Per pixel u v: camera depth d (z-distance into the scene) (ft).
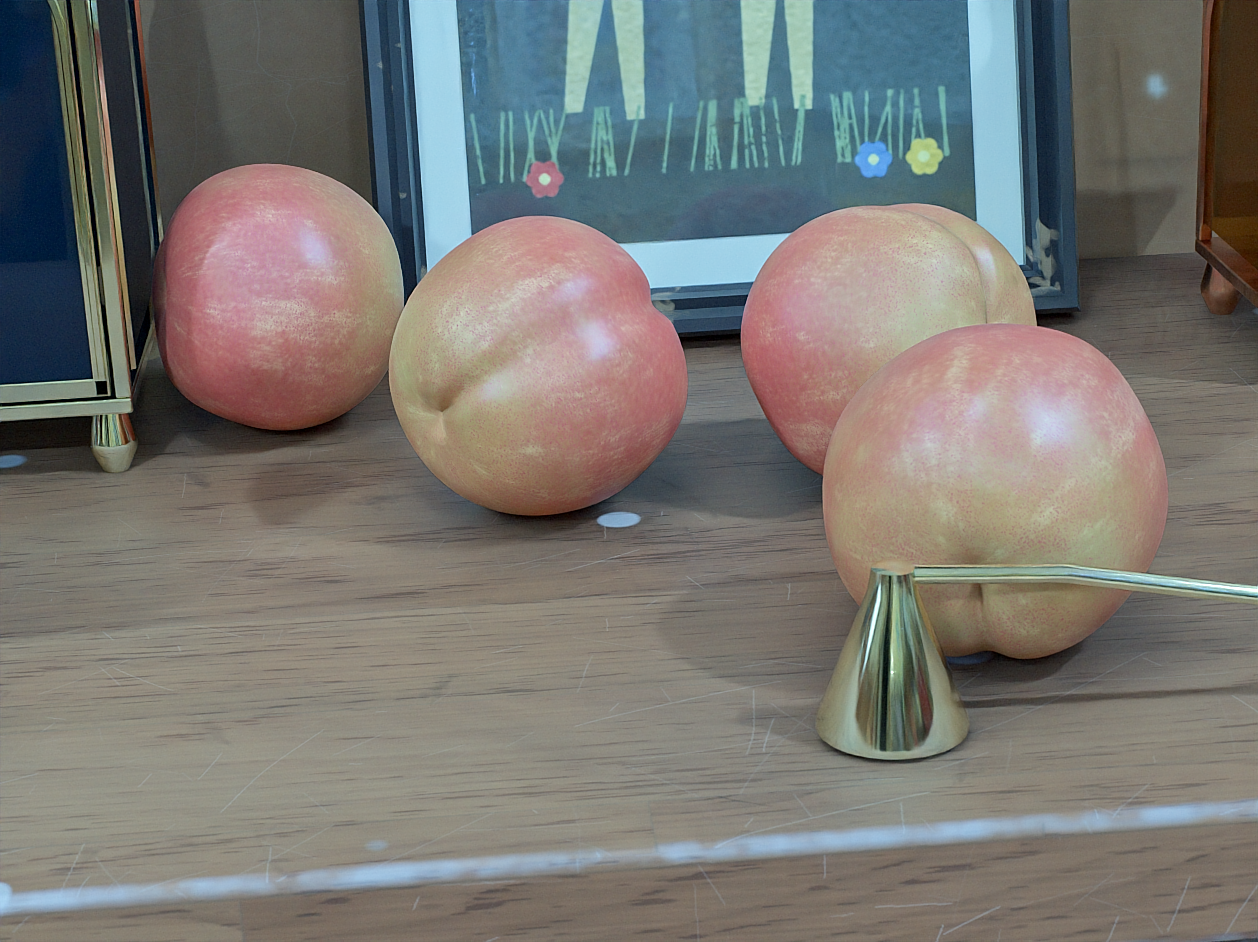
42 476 2.676
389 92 2.924
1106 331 2.980
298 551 2.452
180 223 2.672
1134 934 1.935
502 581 2.363
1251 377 2.807
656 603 2.301
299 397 2.673
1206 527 2.413
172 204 3.163
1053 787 1.945
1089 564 2.036
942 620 2.074
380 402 2.852
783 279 2.444
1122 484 2.040
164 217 3.167
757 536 2.439
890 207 2.466
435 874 1.874
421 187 2.963
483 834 1.914
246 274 2.621
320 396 2.683
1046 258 3.003
